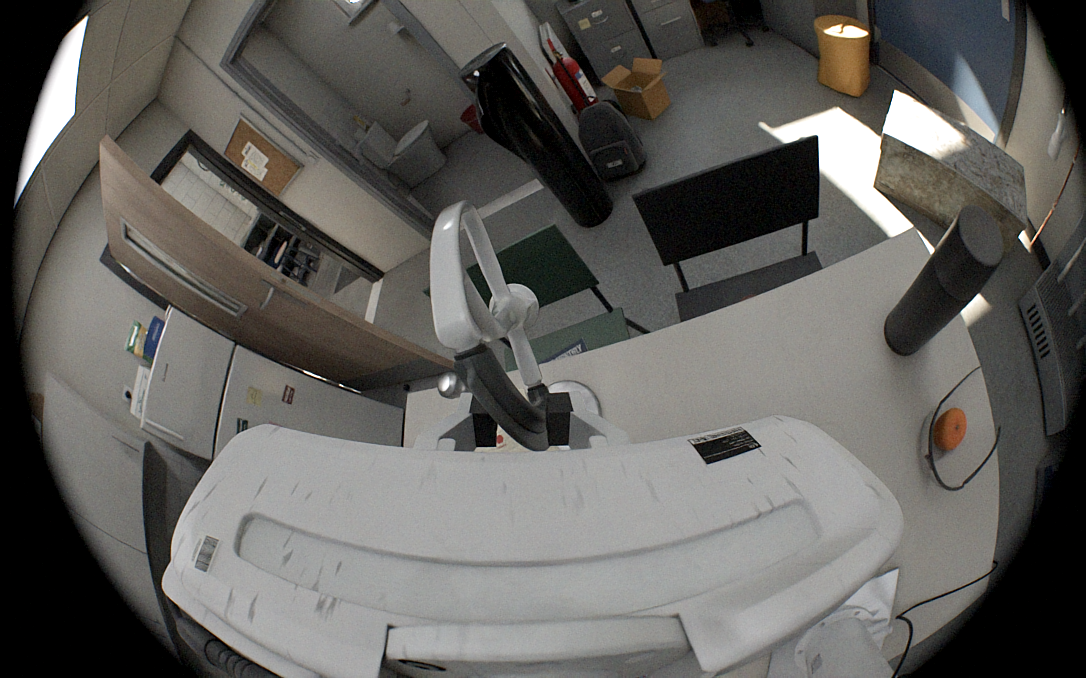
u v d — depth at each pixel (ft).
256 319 3.987
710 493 0.223
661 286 4.610
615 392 1.791
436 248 0.374
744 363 1.503
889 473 0.803
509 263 2.552
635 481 0.247
